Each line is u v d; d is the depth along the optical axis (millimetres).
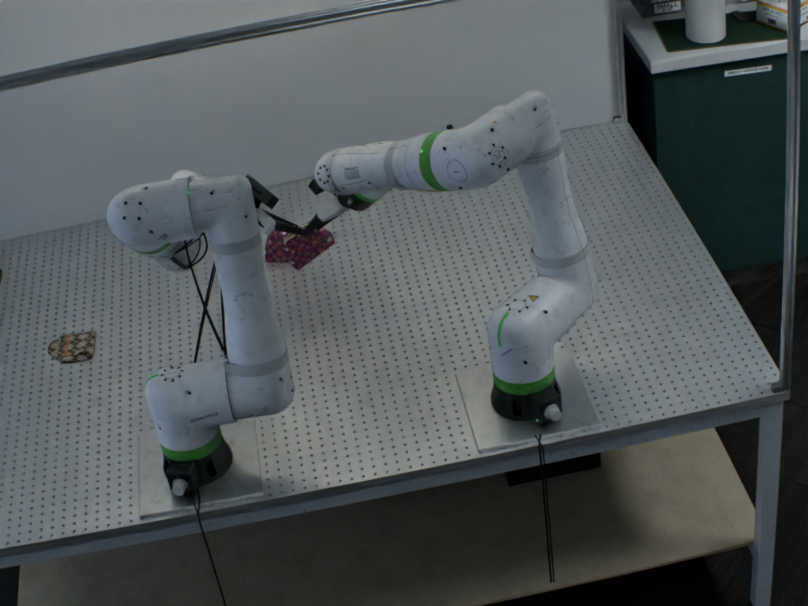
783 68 4110
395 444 3076
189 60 3790
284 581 3480
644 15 4259
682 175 4280
